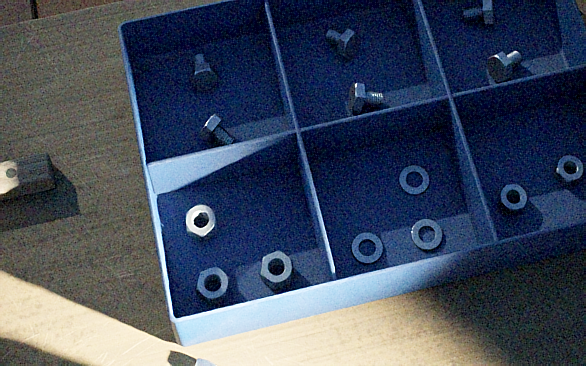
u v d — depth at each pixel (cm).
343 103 71.8
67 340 65.4
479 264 64.9
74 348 65.2
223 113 71.5
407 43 73.7
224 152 66.4
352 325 65.6
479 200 64.9
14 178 68.6
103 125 71.7
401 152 70.1
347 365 64.6
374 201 68.7
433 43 69.2
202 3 75.8
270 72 72.8
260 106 71.7
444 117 69.5
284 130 70.9
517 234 67.6
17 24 75.2
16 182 68.4
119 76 73.3
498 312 65.9
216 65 73.1
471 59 73.1
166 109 71.7
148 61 73.3
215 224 67.1
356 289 63.5
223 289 65.2
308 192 66.3
